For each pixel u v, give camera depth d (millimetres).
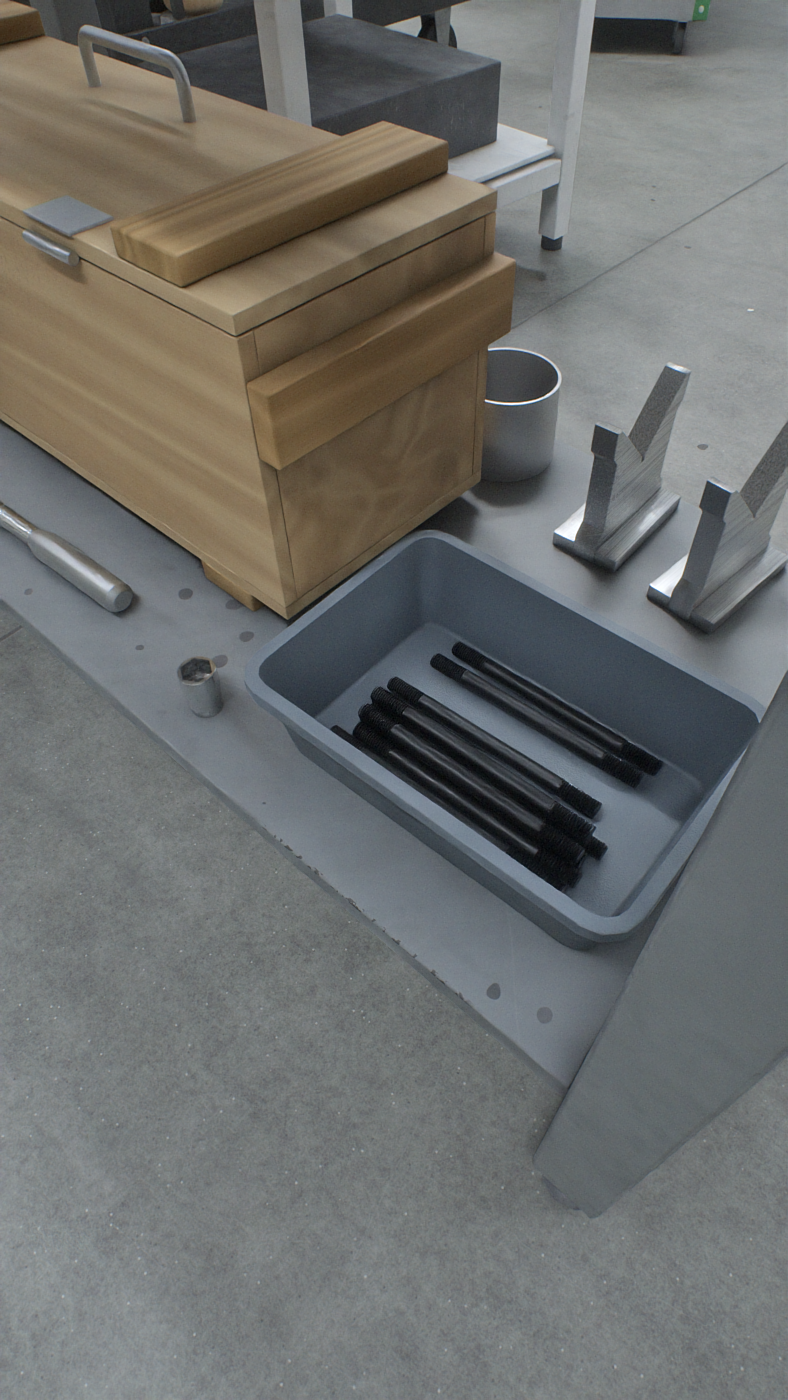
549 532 703
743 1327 502
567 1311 507
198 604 651
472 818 510
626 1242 529
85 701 799
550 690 592
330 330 491
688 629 635
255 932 657
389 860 515
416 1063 596
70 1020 614
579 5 1130
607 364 1171
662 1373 489
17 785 740
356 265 479
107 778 745
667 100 1858
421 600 617
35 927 659
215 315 443
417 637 627
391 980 633
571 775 551
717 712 509
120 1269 520
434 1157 559
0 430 796
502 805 497
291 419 479
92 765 754
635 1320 504
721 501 555
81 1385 485
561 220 1353
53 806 727
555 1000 462
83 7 864
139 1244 528
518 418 697
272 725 579
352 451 565
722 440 1060
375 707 561
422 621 630
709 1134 567
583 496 733
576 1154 443
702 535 592
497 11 2310
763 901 199
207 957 644
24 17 725
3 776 746
